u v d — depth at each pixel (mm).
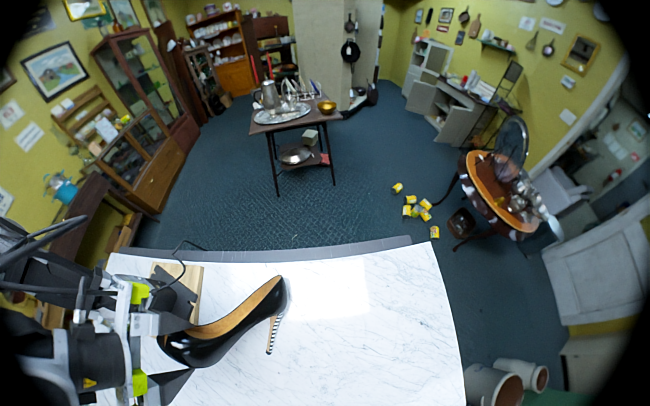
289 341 234
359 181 1536
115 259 301
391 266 309
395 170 1610
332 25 1198
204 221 1339
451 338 204
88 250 639
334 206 1388
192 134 2069
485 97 1362
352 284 295
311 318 260
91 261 646
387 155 1749
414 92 2033
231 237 1246
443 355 188
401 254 322
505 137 608
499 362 465
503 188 709
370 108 2476
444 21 1399
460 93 1435
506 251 985
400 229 1234
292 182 1559
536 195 568
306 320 258
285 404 161
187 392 146
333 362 210
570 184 756
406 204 1367
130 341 64
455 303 844
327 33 1354
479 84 1388
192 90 2024
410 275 294
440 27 1541
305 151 1347
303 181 1560
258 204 1428
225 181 1618
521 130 458
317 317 261
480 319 728
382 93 2971
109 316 100
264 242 1221
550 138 702
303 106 1013
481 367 475
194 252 338
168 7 1097
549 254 753
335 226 1282
